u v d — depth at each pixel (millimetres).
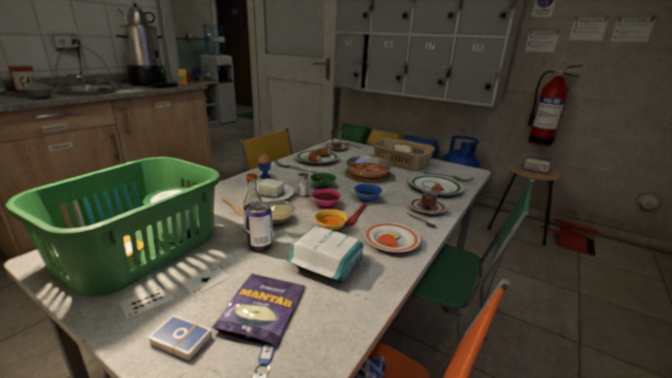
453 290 1213
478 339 555
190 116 2520
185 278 763
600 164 2379
